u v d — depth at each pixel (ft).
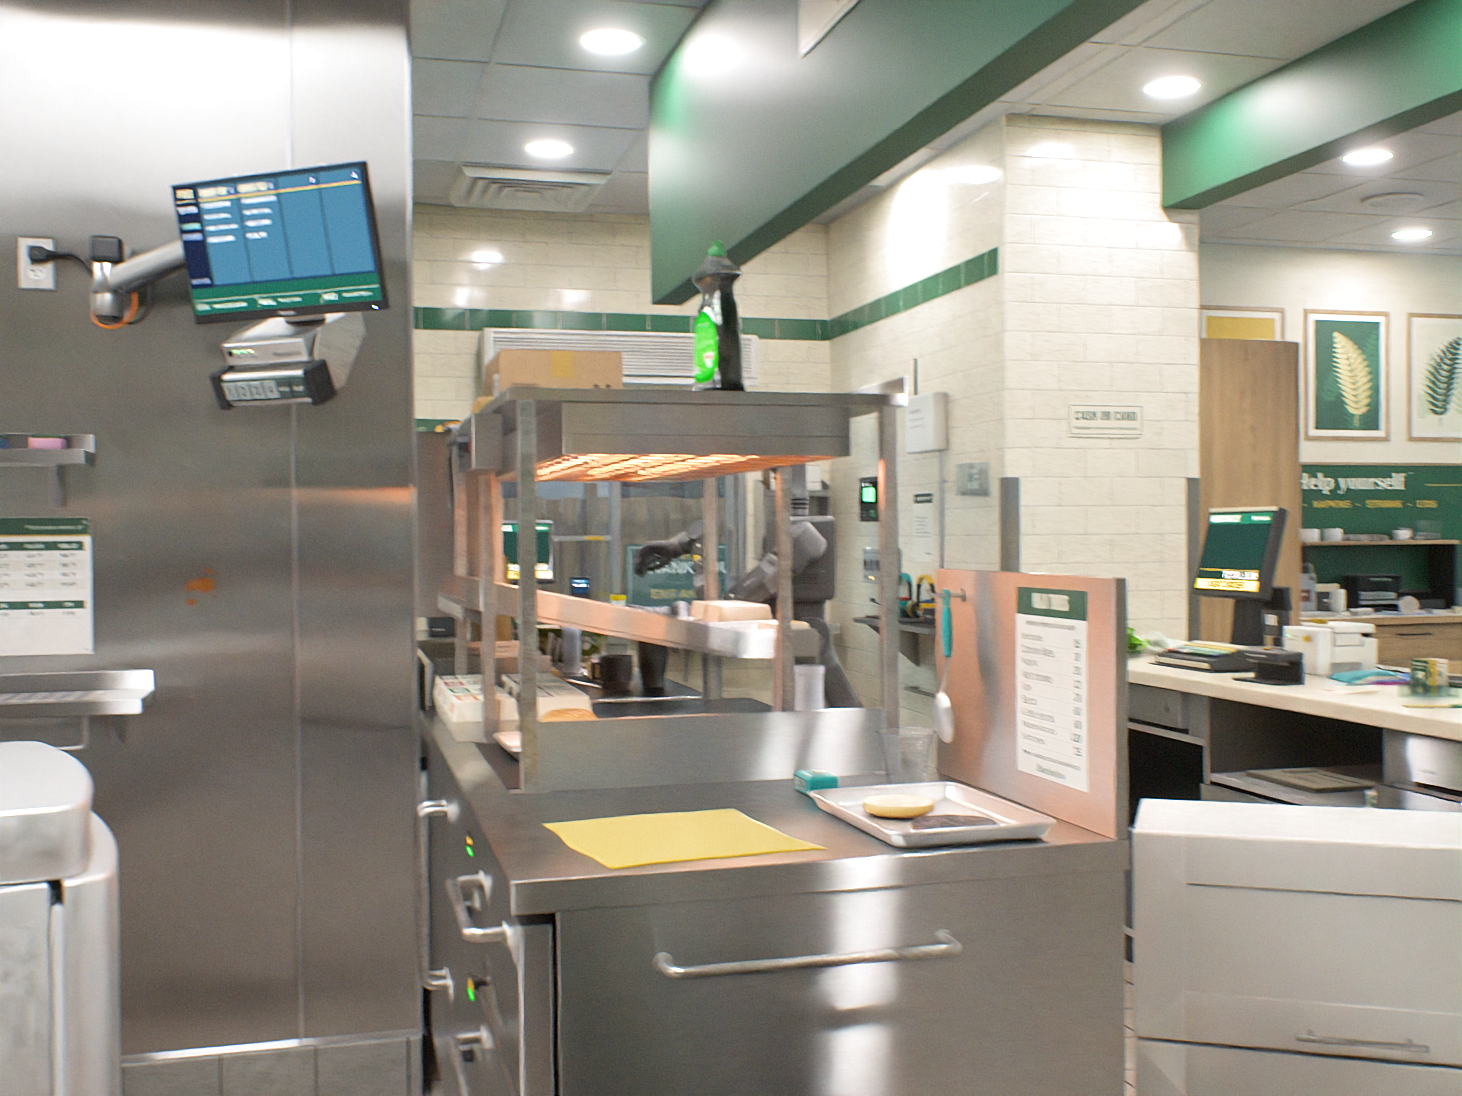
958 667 7.851
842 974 6.009
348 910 11.209
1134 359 17.122
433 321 20.975
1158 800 9.910
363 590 11.210
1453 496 25.476
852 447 21.573
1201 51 14.555
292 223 9.420
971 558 17.639
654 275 15.268
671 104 14.437
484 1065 7.081
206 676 10.922
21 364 10.568
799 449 8.016
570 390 7.594
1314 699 11.545
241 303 9.729
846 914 6.011
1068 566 16.932
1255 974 8.718
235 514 10.962
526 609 7.548
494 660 9.417
